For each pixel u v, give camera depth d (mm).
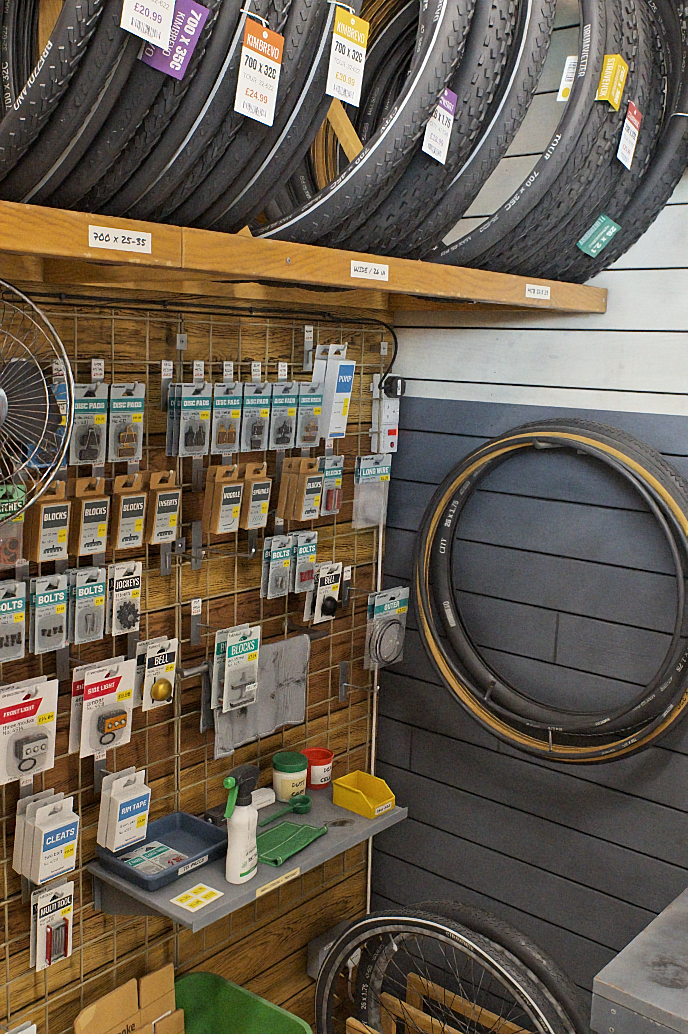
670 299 1965
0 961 1780
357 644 2443
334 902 2507
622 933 2174
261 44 1055
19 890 1790
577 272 1928
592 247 1852
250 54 1046
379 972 2342
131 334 1818
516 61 1413
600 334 2065
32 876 1675
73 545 1647
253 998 1976
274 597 2030
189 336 1921
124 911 1836
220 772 2139
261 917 2301
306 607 2154
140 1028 1933
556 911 2274
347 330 2207
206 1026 2054
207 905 1727
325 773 2188
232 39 1065
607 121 1628
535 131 2110
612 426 2018
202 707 1945
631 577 2077
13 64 1537
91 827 1845
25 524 1595
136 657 1806
